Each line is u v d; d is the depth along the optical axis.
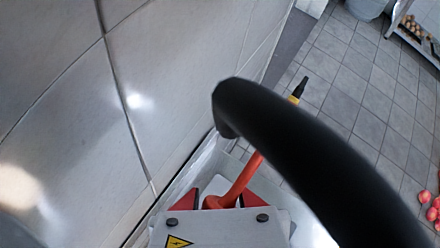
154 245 0.115
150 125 0.243
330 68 1.484
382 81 1.509
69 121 0.135
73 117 0.136
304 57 1.491
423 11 1.625
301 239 0.477
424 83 1.588
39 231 0.154
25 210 0.130
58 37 0.096
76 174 0.169
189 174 0.472
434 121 1.444
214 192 0.500
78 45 0.110
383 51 1.646
